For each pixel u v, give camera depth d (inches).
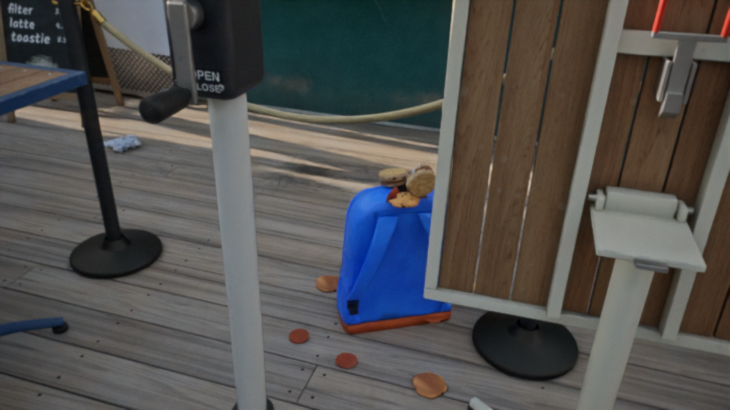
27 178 101.59
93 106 70.99
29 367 62.02
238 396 37.57
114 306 71.31
